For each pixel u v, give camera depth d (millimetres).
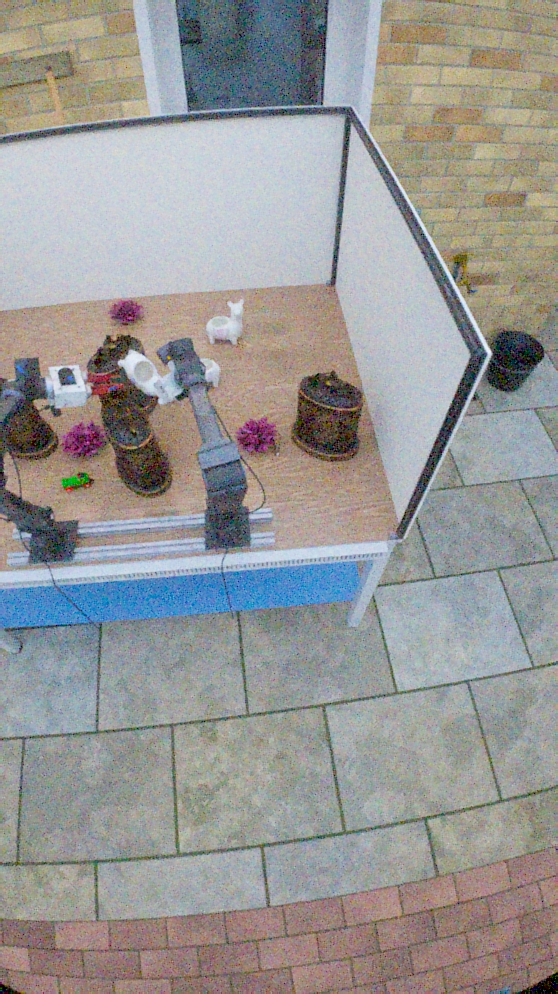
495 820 1658
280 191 1704
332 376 1326
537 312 2772
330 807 1709
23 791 1734
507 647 2021
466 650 2021
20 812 1695
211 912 1521
